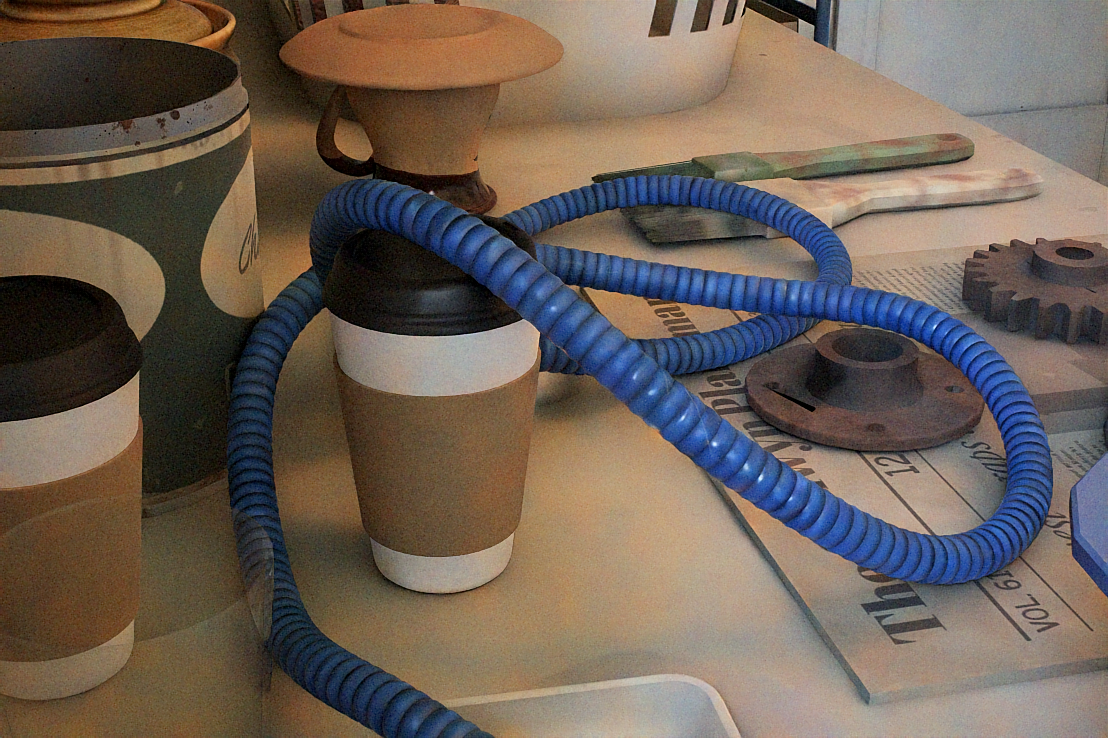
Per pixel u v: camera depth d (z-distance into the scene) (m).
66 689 0.452
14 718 0.448
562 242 0.794
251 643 0.481
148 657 0.475
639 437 0.603
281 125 0.979
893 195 0.828
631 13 0.958
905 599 0.496
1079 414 0.612
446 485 0.480
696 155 0.924
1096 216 0.829
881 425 0.591
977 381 0.586
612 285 0.644
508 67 0.768
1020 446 0.551
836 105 1.020
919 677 0.459
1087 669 0.468
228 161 0.534
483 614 0.495
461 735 0.394
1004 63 3.534
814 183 0.836
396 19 0.819
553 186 0.873
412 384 0.464
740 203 0.783
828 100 1.031
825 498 0.455
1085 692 0.459
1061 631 0.479
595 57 0.968
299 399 0.633
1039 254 0.699
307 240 0.796
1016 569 0.511
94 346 0.417
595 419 0.617
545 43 0.800
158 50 0.596
